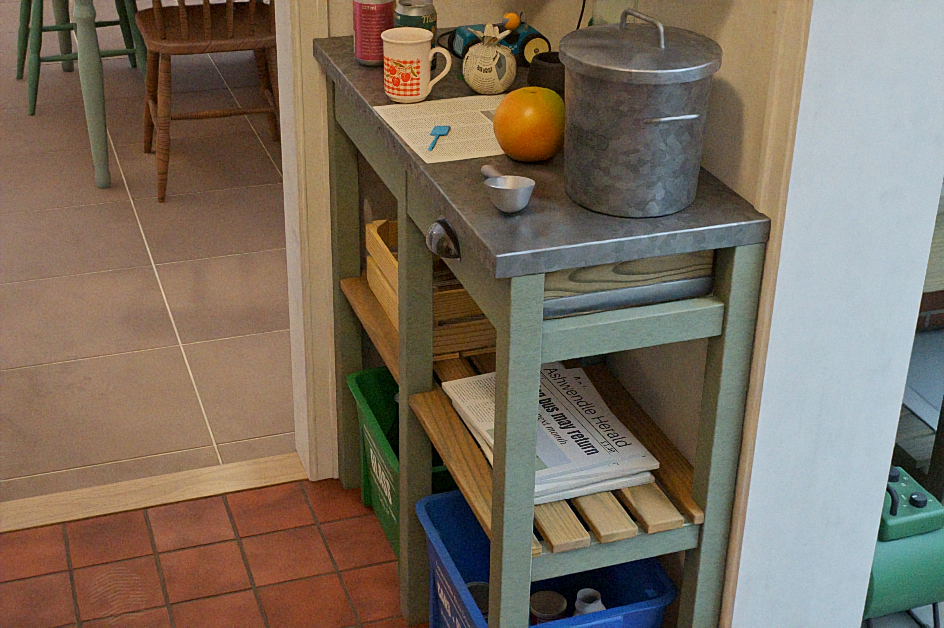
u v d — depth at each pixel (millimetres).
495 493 1836
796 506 1950
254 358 3237
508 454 1778
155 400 3066
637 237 1694
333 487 2786
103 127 4027
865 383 1889
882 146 1722
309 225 2550
